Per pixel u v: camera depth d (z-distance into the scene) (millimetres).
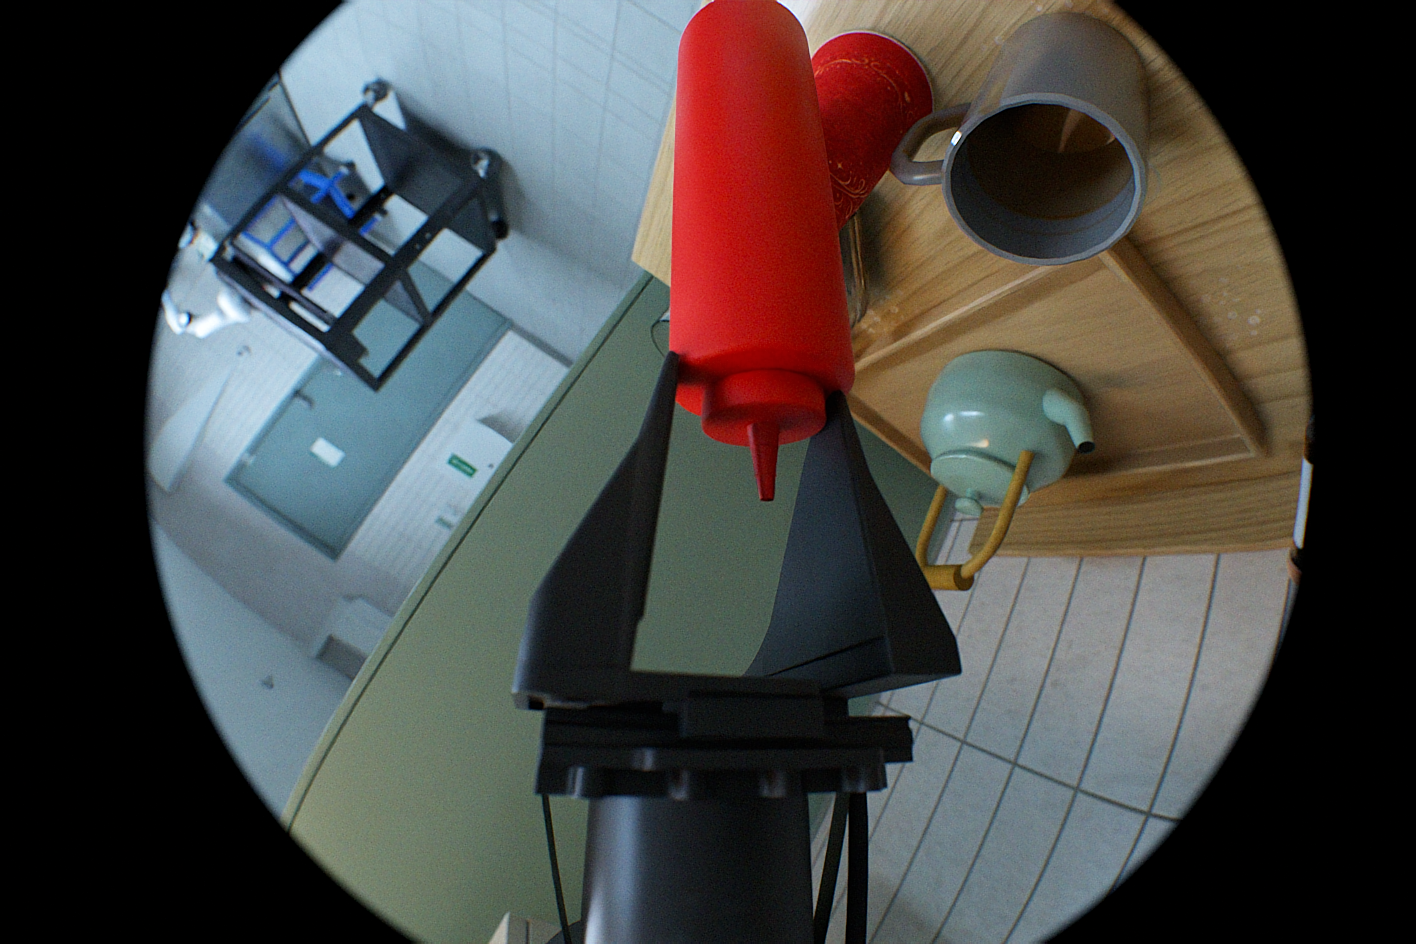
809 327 129
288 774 1767
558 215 2211
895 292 404
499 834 475
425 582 504
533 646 88
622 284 2467
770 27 169
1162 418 354
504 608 521
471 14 1408
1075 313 324
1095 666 409
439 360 3558
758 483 141
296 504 3099
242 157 2289
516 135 1856
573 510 561
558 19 1306
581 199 2025
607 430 589
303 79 2146
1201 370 280
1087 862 310
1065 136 235
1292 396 270
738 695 97
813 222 143
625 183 1810
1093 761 360
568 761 86
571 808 502
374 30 1635
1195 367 281
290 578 3005
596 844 107
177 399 2915
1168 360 310
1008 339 376
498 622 516
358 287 3459
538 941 341
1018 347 377
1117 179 203
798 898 102
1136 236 262
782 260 134
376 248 1787
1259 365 273
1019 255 220
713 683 95
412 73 1789
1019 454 364
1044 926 298
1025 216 229
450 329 3620
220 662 2105
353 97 2120
